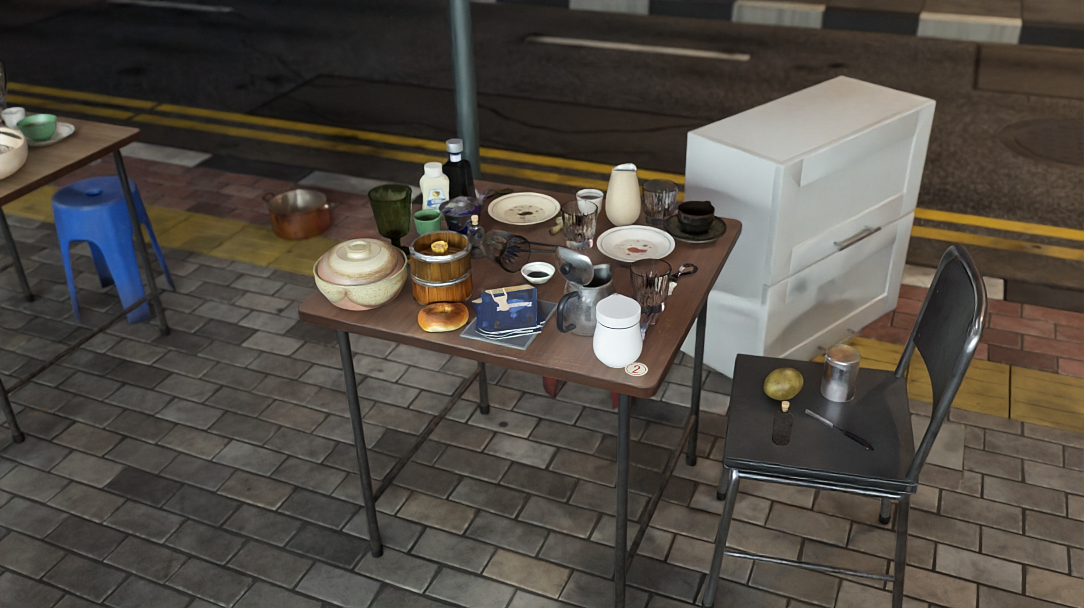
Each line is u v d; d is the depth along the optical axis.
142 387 3.104
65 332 3.400
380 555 2.428
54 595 2.354
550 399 2.986
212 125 5.169
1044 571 2.333
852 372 2.122
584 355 1.858
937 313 2.075
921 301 3.424
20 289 3.676
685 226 2.242
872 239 3.078
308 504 2.607
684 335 1.925
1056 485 2.592
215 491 2.666
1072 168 4.367
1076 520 2.482
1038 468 2.651
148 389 3.093
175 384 3.108
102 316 3.487
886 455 2.004
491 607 2.286
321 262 2.020
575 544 2.454
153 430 2.905
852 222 2.952
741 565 2.376
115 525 2.556
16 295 3.637
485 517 2.547
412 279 2.031
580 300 1.878
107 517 2.588
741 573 2.353
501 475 2.689
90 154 2.836
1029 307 3.369
